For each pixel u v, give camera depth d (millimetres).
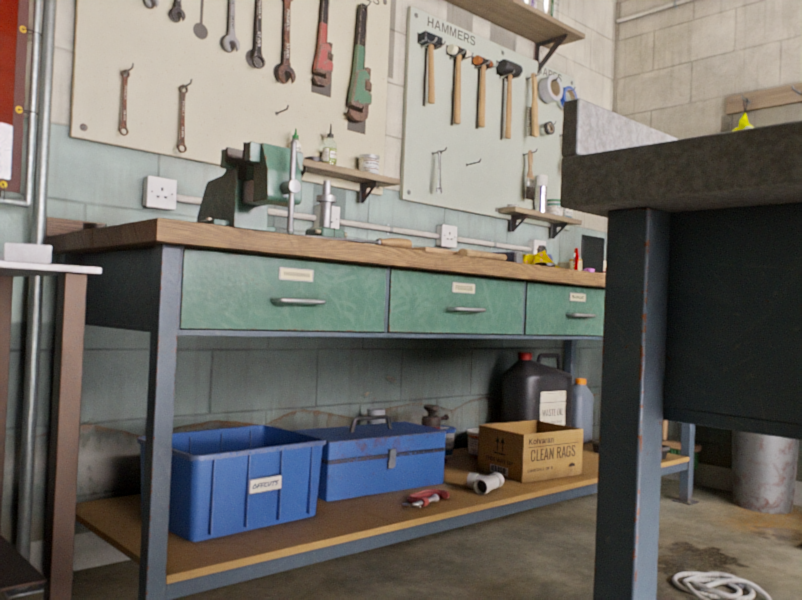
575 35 3167
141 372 2063
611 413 616
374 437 2137
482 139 3016
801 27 3071
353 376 2593
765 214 568
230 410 2259
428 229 2838
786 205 556
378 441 2145
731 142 520
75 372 1362
